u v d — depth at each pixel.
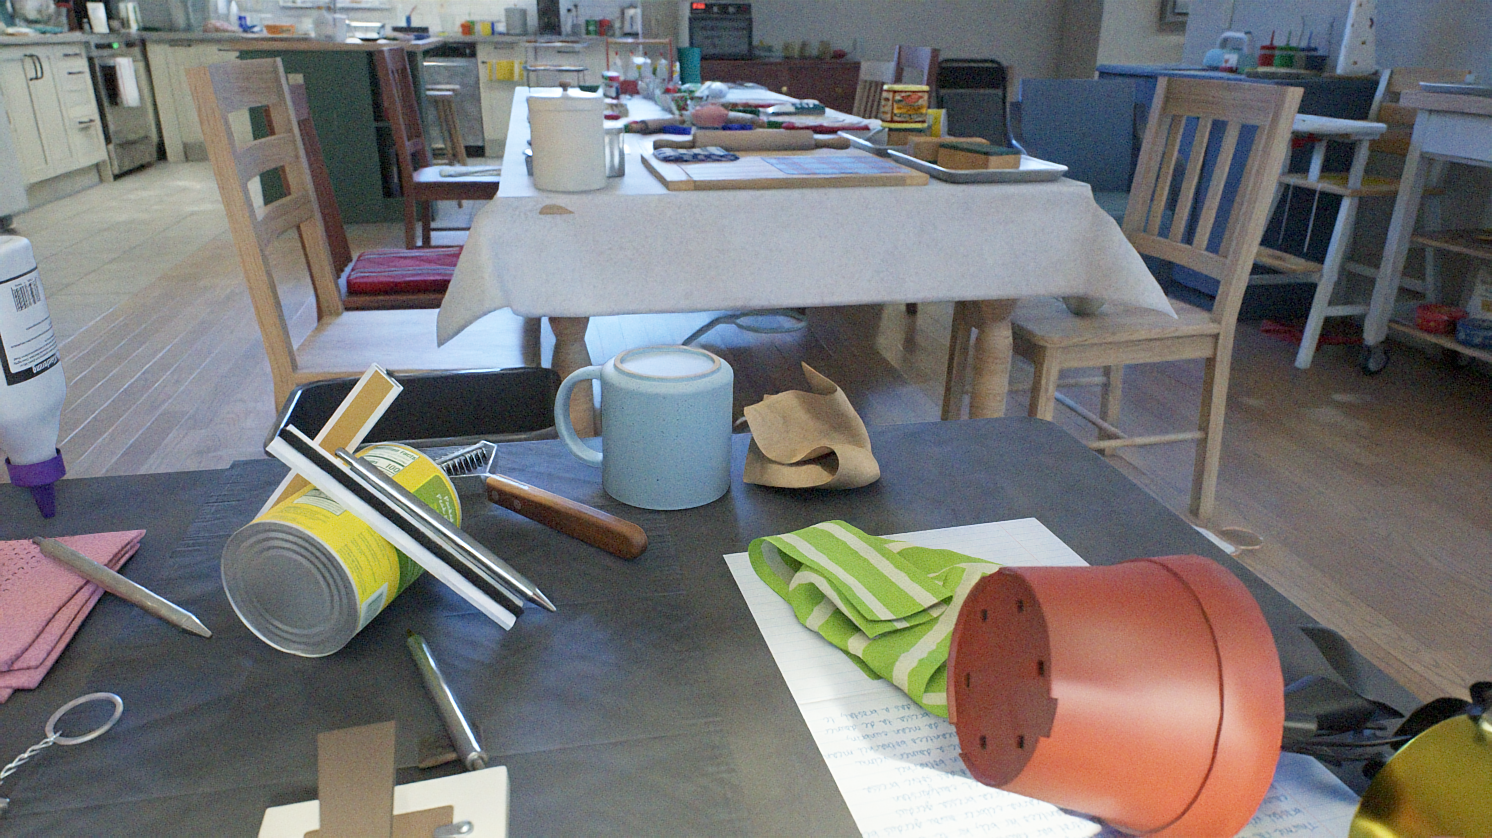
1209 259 2.132
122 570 0.585
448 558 0.522
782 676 0.497
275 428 1.371
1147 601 0.363
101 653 0.509
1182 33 5.682
